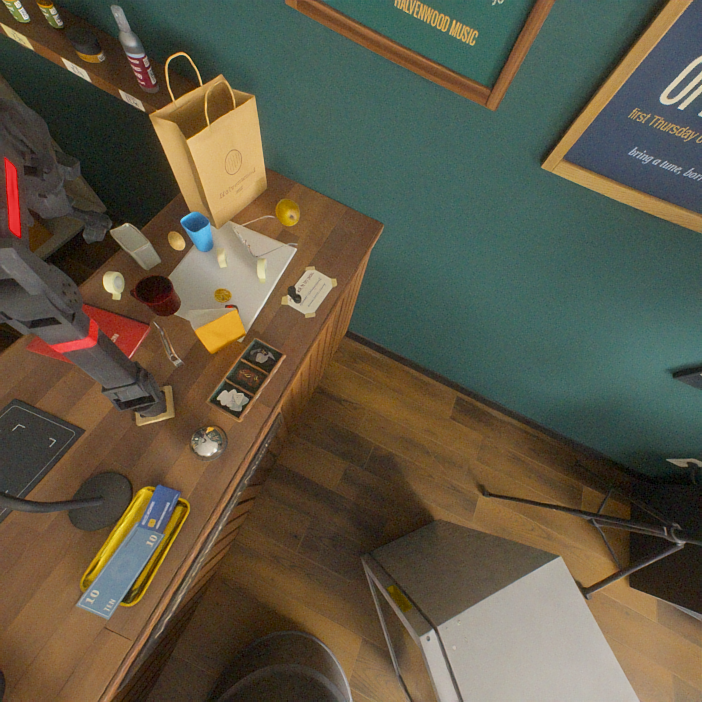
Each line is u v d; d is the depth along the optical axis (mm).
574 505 1814
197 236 877
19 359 764
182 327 856
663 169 682
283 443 1480
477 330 1397
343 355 1928
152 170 1425
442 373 1874
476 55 650
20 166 471
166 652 1111
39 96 1354
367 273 1389
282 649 1263
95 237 649
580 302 1046
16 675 584
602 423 1600
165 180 1444
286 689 1044
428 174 900
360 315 1715
